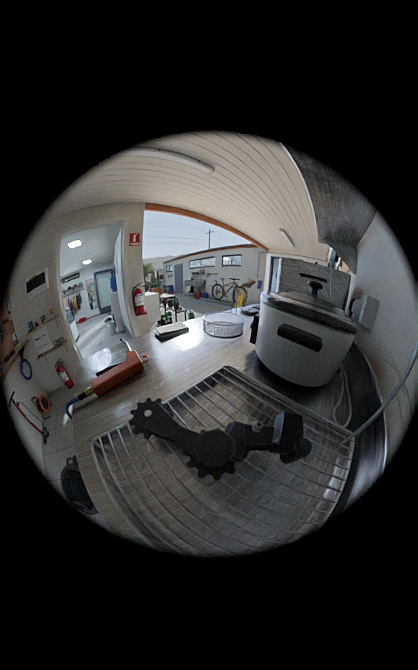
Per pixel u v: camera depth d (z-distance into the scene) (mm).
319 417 99
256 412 155
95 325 3061
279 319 169
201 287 6549
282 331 143
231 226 1995
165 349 298
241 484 72
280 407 153
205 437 70
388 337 65
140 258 1291
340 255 265
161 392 186
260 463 91
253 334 281
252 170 314
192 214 1381
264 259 3656
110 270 3779
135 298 1414
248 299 4836
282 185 417
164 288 8887
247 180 497
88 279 3244
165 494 57
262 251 3555
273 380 213
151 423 91
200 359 268
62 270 1678
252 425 75
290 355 168
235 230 2133
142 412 99
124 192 432
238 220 1654
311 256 2450
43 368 613
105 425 114
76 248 1131
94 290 3673
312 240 1564
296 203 651
